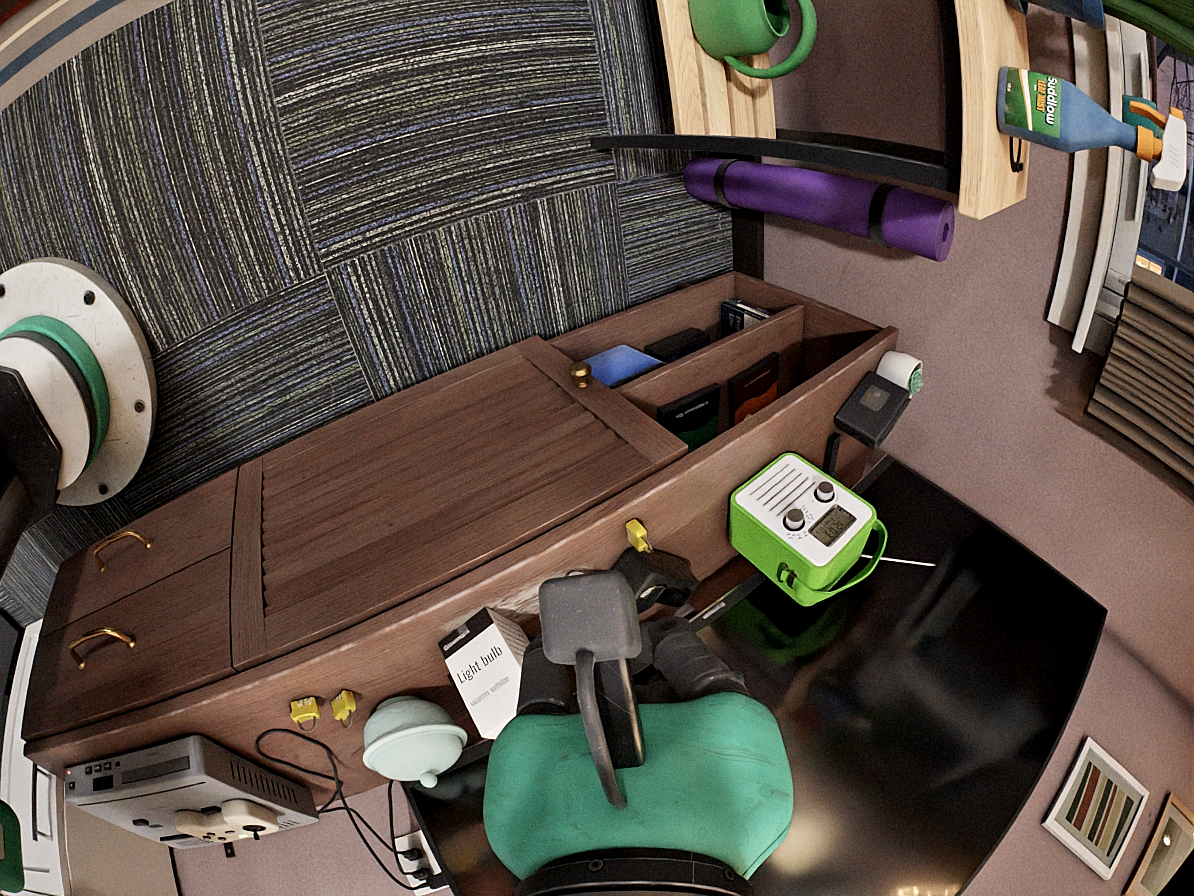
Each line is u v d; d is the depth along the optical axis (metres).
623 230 0.987
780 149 0.504
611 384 0.800
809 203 0.738
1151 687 0.264
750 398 0.868
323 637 0.398
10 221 0.323
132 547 0.511
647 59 0.810
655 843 0.072
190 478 0.721
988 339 0.641
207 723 0.330
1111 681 0.350
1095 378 0.442
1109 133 0.157
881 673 0.448
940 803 0.277
